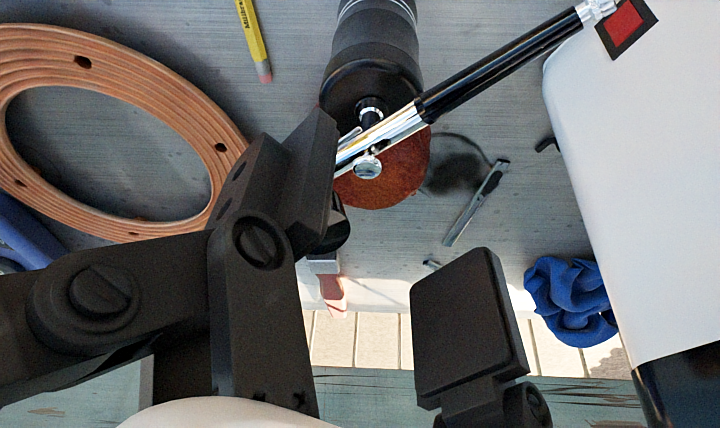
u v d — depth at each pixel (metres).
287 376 0.055
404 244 0.472
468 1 0.261
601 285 0.487
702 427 0.138
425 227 0.446
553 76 0.265
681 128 0.178
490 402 0.100
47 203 0.409
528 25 0.271
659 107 0.191
